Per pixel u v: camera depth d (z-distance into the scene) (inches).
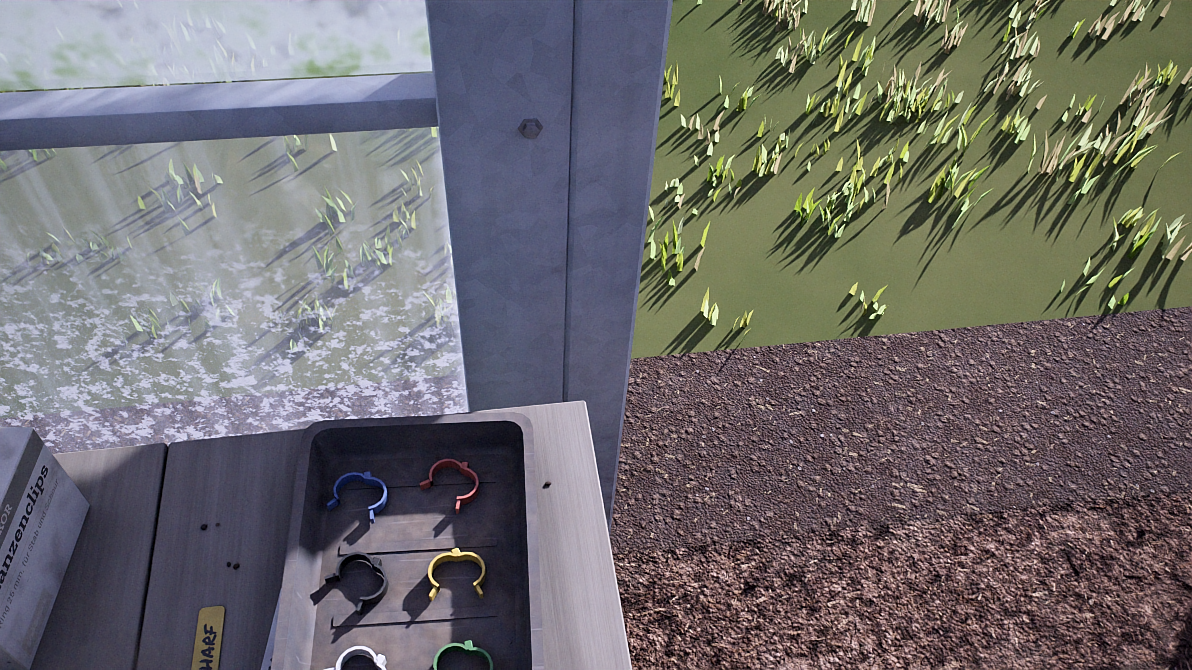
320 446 31.05
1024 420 71.64
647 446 68.91
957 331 76.64
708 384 72.48
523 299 38.75
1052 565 64.25
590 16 29.22
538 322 40.01
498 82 30.56
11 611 26.26
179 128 31.41
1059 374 74.41
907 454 69.40
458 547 29.87
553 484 31.49
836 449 69.41
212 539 29.88
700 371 73.20
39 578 27.60
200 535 29.94
